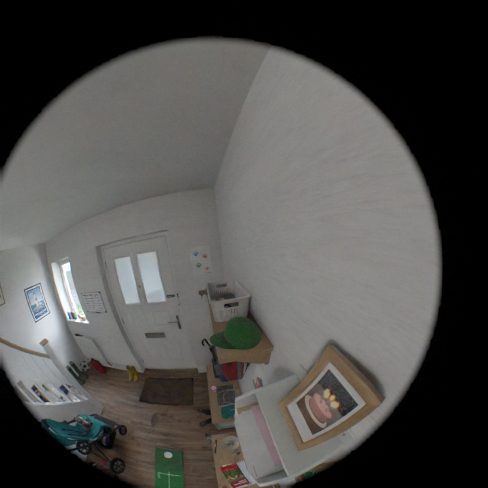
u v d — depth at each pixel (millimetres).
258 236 469
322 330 189
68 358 1061
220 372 692
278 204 302
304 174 179
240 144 401
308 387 135
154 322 1578
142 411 904
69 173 318
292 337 297
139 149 439
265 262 444
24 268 565
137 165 578
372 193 62
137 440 426
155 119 271
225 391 986
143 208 1200
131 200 1113
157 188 1009
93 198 747
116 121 198
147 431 610
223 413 703
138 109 187
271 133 208
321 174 140
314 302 220
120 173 592
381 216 59
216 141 497
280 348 360
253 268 567
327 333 174
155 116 254
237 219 685
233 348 434
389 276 59
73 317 1378
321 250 192
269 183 314
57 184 317
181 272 1372
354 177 80
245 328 442
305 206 209
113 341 1479
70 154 208
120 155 425
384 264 67
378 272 78
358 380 52
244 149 386
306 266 242
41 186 212
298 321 276
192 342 1564
